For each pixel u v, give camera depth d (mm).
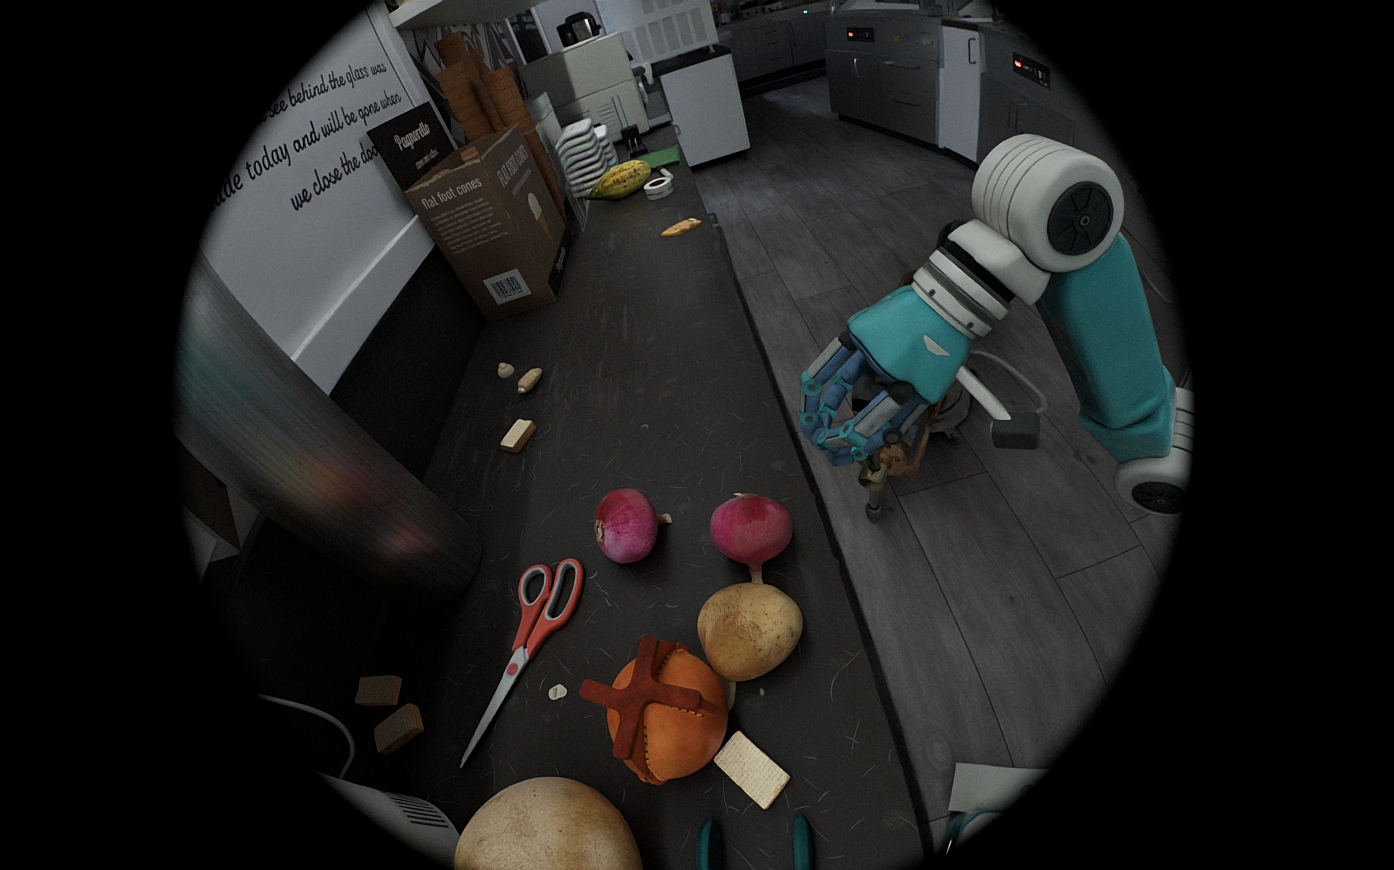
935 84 2638
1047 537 1153
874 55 3077
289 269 496
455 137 1043
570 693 381
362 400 566
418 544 432
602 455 574
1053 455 1307
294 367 340
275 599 377
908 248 2290
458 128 1069
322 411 352
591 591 446
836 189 3013
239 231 424
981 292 242
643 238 1015
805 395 327
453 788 343
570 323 838
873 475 1157
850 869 242
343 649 435
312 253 538
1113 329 247
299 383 336
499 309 924
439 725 387
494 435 669
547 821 239
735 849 272
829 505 1435
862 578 1248
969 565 1178
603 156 1366
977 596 1117
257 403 297
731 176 3738
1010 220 224
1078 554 1092
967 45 2189
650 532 422
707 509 474
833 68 3682
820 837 263
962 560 1193
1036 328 1673
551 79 1576
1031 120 1809
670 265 884
